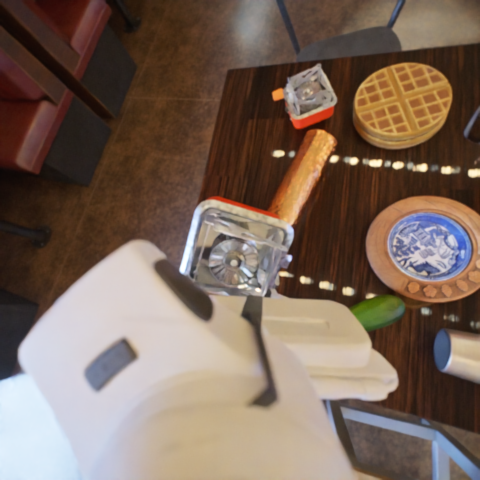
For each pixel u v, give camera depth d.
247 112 0.664
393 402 0.434
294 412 0.074
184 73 1.830
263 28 1.723
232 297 0.212
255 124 0.648
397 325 0.459
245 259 0.253
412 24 1.422
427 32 1.386
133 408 0.082
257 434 0.064
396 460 0.994
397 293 0.470
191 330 0.084
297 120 0.574
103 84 1.755
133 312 0.087
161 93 1.846
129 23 2.096
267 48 1.672
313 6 1.648
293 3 1.702
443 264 0.451
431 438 0.877
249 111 0.663
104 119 1.951
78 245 1.718
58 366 0.092
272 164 0.607
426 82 0.513
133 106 1.896
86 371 0.088
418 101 0.509
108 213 1.712
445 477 0.844
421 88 0.511
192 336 0.084
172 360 0.084
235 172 0.630
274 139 0.622
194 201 1.544
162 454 0.061
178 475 0.056
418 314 0.454
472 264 0.428
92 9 1.585
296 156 0.519
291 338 0.155
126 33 2.133
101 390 0.089
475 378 0.369
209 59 1.794
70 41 1.523
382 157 0.538
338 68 0.620
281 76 0.661
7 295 1.688
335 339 0.157
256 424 0.066
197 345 0.083
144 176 1.702
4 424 1.540
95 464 0.072
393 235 0.478
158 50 1.968
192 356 0.083
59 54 1.460
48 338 0.093
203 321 0.090
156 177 1.672
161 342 0.085
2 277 1.847
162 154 1.705
